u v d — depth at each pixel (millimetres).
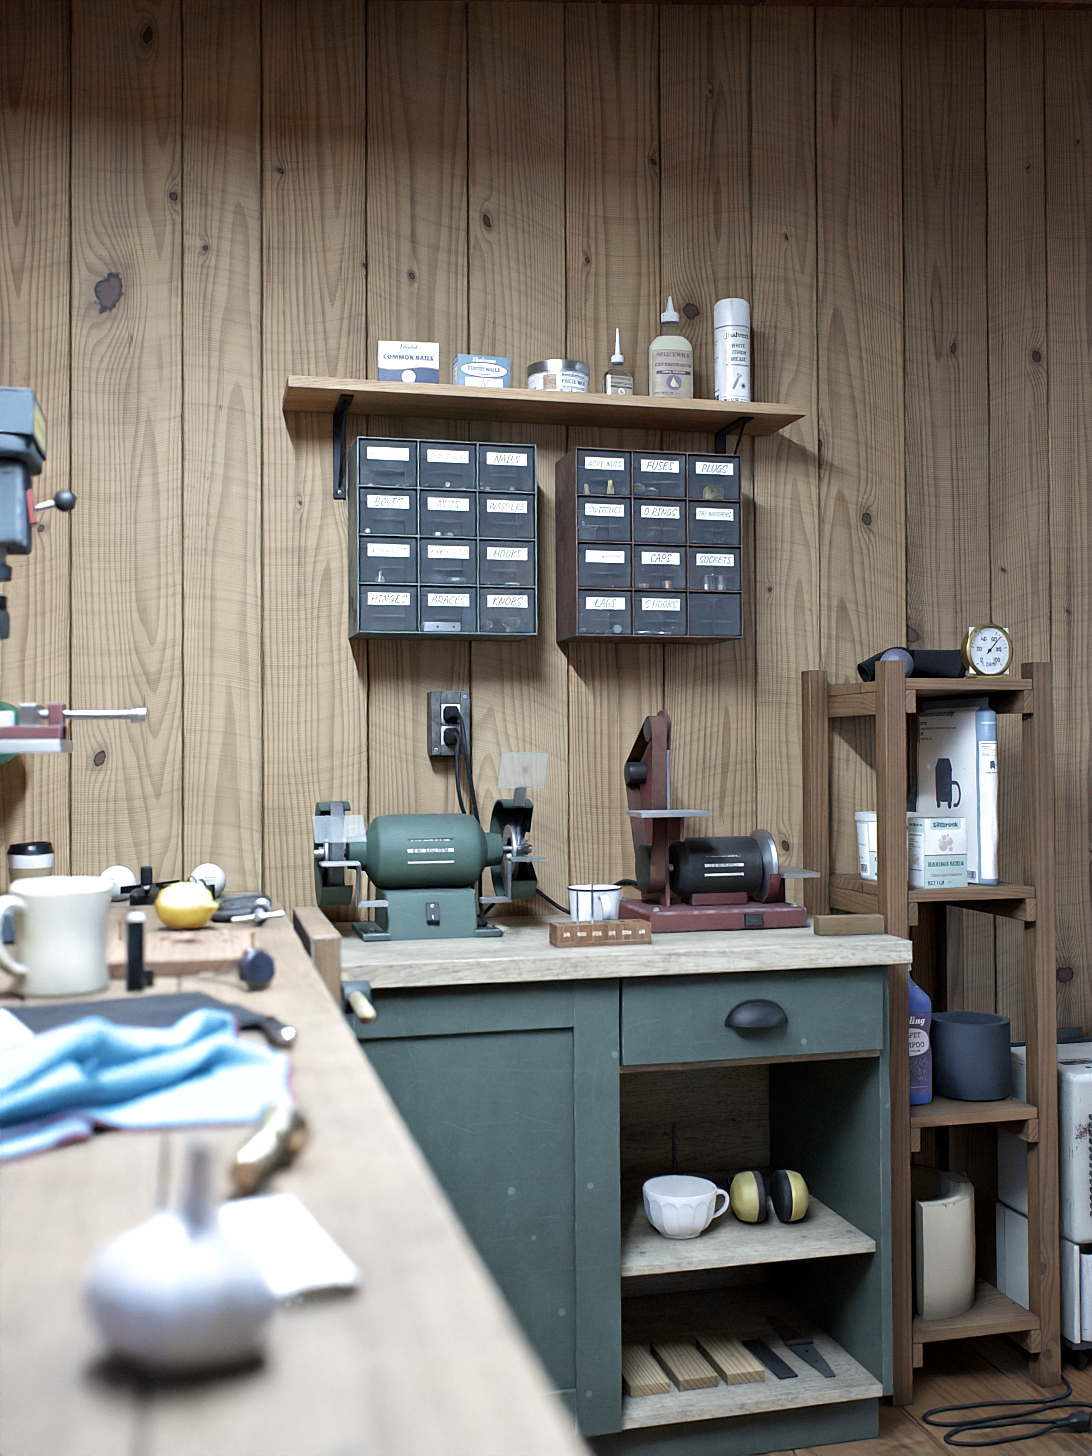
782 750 2681
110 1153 702
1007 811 2795
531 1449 403
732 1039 2135
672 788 2626
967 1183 2526
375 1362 461
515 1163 2058
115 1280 443
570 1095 2080
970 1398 2369
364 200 2506
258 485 2452
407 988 2017
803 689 2675
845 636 2717
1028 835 2441
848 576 2721
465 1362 460
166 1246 450
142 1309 438
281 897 2447
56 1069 749
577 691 2585
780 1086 2590
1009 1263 2620
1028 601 2816
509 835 2346
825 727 2655
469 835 2280
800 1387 2197
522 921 2462
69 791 2369
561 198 2595
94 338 2390
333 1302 508
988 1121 2390
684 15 2660
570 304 2595
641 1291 2572
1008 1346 2573
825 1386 2200
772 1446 2190
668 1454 2148
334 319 2489
